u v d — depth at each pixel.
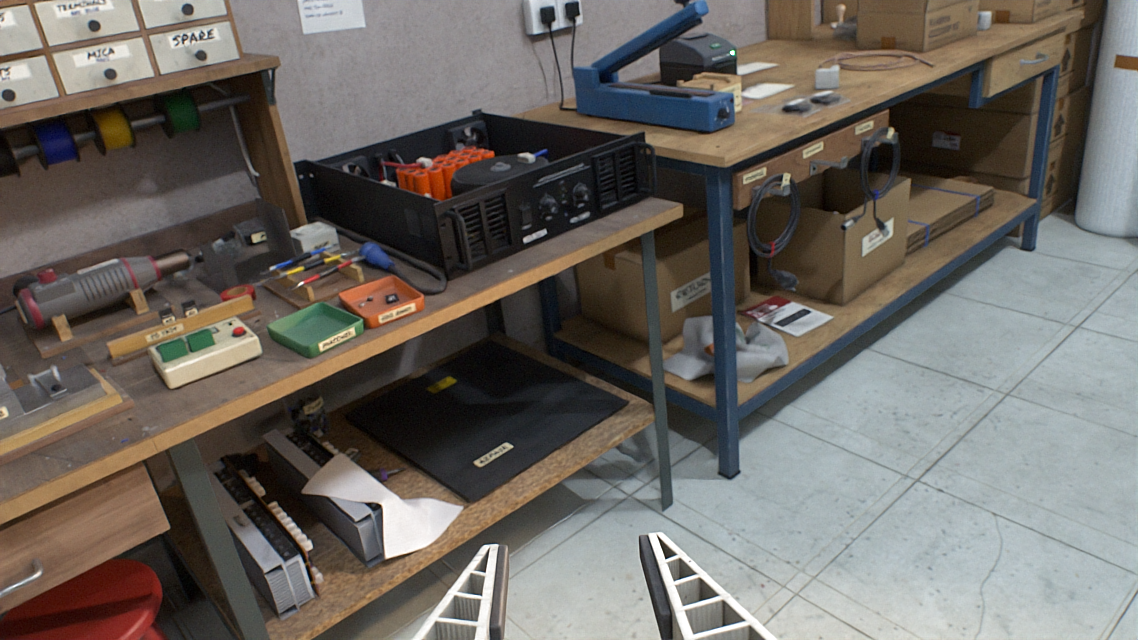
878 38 2.481
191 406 1.153
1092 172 3.111
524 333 2.519
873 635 1.624
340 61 1.912
